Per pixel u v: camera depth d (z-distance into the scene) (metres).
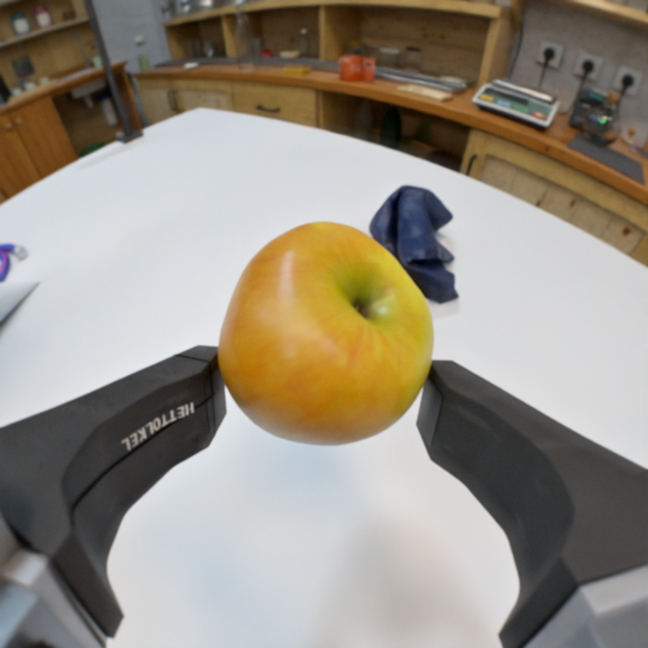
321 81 0.961
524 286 0.340
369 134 1.310
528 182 0.762
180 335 0.298
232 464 0.224
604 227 0.675
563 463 0.050
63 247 0.401
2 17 1.161
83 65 1.798
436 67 1.147
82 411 0.057
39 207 0.498
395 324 0.086
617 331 0.298
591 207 0.673
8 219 0.484
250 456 0.228
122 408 0.060
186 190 0.480
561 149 0.632
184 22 1.612
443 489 0.211
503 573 0.169
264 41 1.578
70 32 1.456
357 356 0.070
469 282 0.343
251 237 0.392
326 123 1.143
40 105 1.440
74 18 1.520
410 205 0.305
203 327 0.304
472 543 0.185
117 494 0.057
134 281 0.347
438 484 0.213
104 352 0.284
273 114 1.218
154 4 1.866
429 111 0.808
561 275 0.355
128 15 1.803
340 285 0.082
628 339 0.291
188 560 0.178
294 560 0.182
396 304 0.090
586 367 0.270
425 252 0.284
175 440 0.078
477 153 0.807
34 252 0.400
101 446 0.054
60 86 1.458
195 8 1.363
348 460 0.227
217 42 1.788
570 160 0.633
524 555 0.050
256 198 0.452
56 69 1.660
